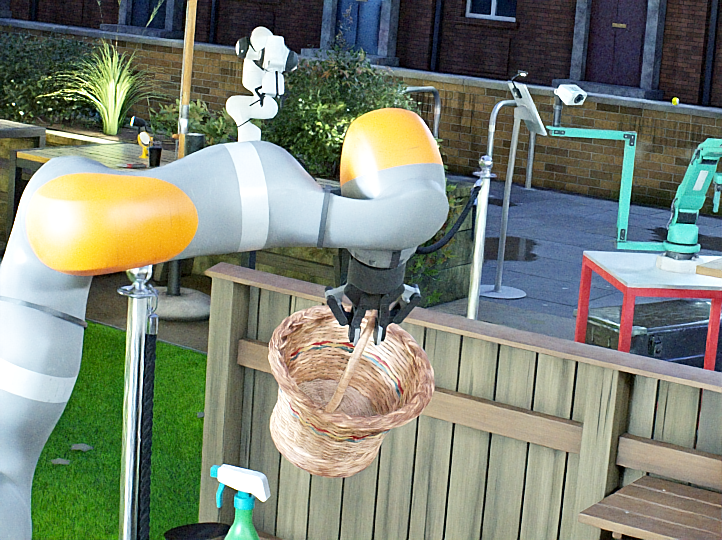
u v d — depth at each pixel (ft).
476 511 12.066
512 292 28.814
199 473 17.268
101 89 31.074
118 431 18.390
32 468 5.911
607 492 11.215
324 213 5.938
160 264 27.087
